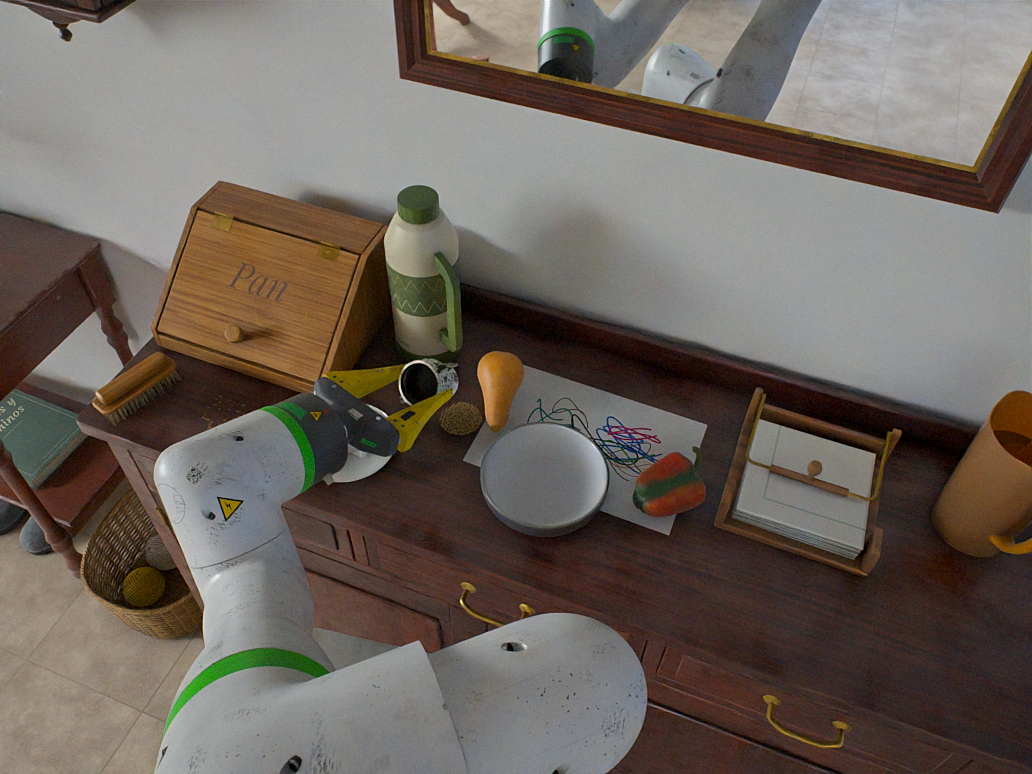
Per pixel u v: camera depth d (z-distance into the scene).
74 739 1.745
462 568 1.077
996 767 0.936
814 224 1.059
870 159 0.950
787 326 1.188
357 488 1.139
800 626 1.019
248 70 1.223
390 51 1.111
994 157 0.898
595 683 0.484
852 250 1.065
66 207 1.632
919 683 0.976
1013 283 1.016
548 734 0.472
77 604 1.942
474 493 1.137
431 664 0.499
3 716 1.773
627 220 1.162
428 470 1.160
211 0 1.160
